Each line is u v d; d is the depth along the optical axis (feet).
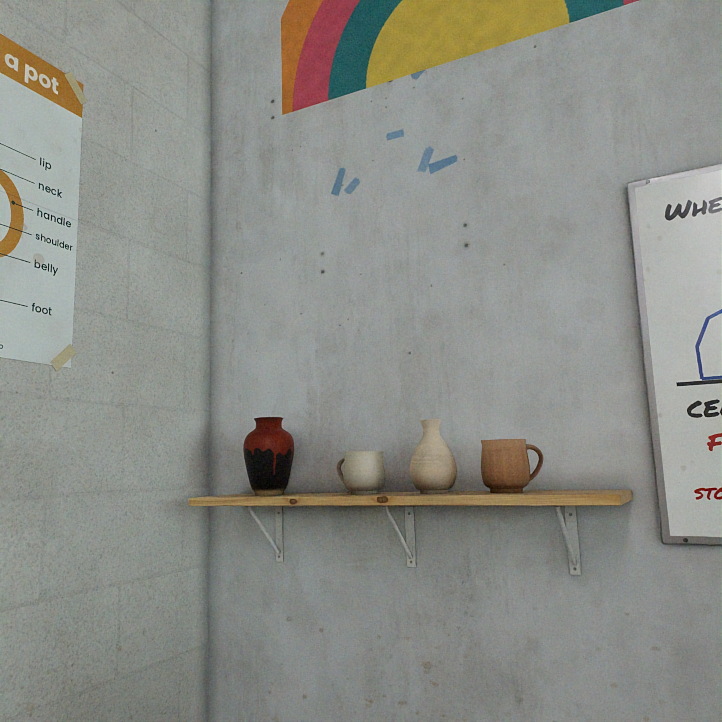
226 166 6.252
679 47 4.521
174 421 5.567
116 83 5.372
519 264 4.834
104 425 4.916
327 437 5.383
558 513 4.112
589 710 4.256
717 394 4.103
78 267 4.850
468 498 4.118
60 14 4.946
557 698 4.351
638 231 4.437
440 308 5.074
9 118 4.470
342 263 5.529
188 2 6.302
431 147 5.286
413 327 5.157
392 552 5.001
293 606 5.329
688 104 4.447
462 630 4.687
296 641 5.277
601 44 4.767
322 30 5.931
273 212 5.929
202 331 5.998
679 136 4.447
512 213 4.908
